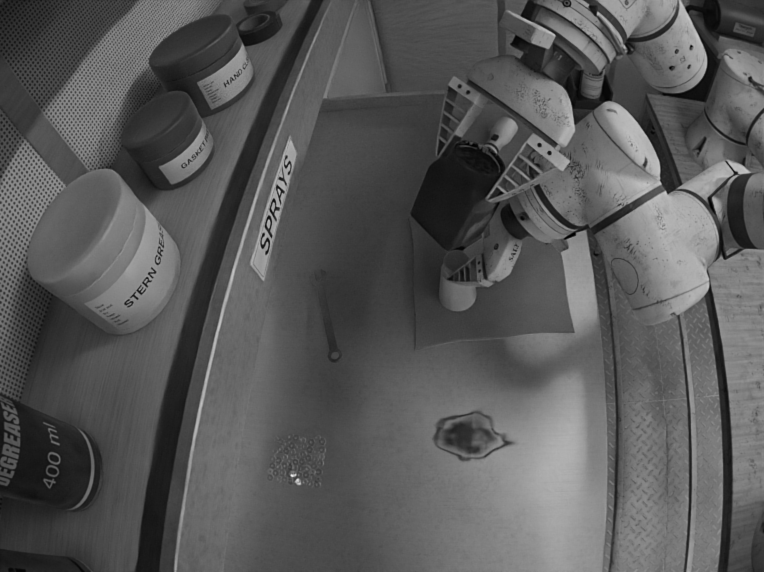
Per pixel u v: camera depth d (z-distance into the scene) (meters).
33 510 0.241
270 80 0.434
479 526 0.557
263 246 0.303
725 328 0.680
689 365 1.291
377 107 1.011
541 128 0.381
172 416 0.267
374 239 0.826
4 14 0.233
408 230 0.823
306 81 0.376
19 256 0.302
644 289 0.405
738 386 0.621
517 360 0.670
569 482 0.562
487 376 0.667
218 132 0.405
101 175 0.274
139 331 0.305
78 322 0.322
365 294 0.773
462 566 0.531
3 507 0.243
